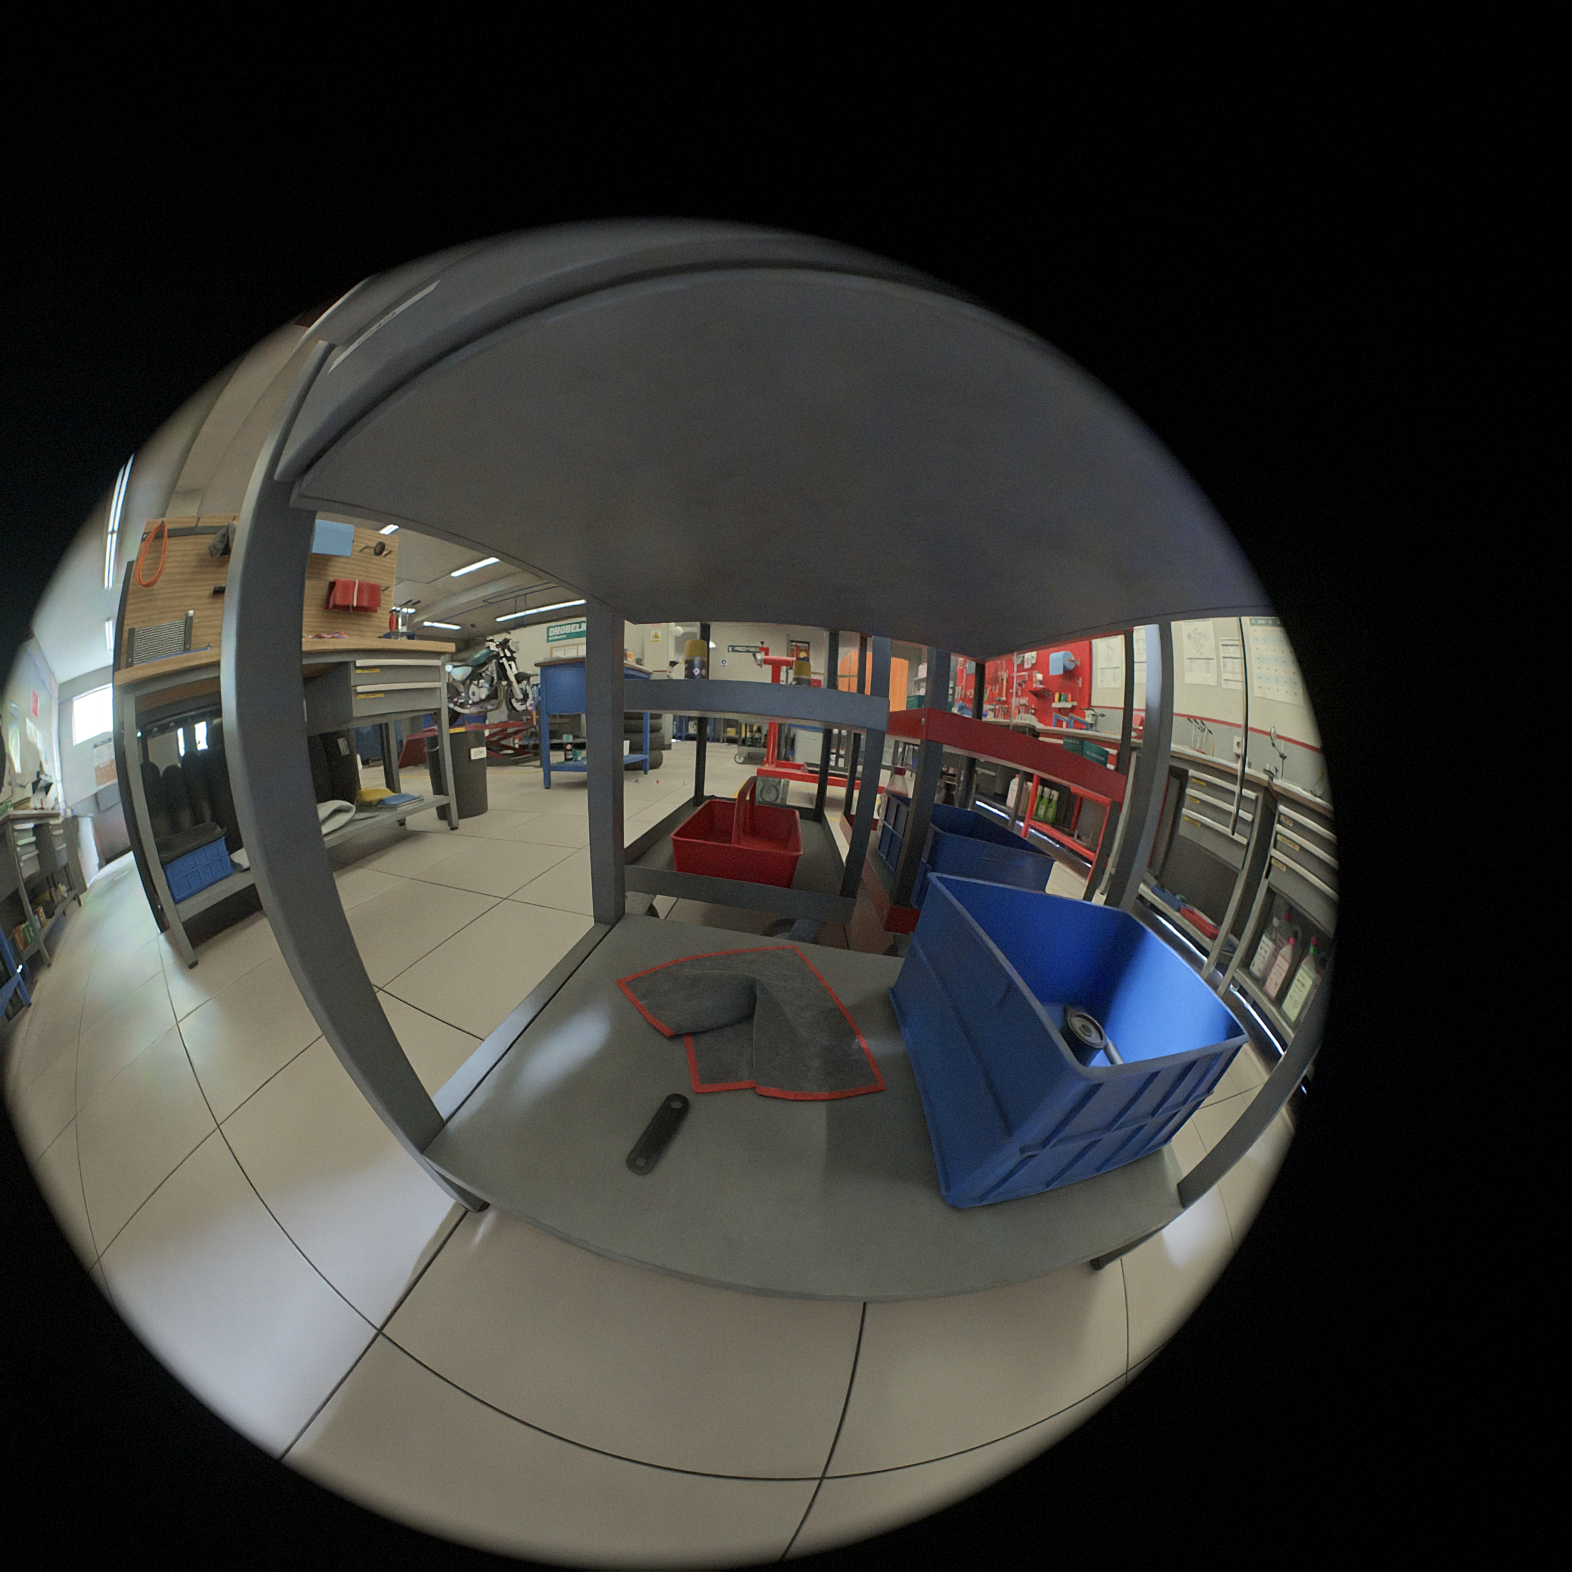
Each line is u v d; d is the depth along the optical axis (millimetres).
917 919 563
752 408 57
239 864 835
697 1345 193
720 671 7639
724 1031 387
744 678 7547
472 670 3887
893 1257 157
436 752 1680
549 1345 184
